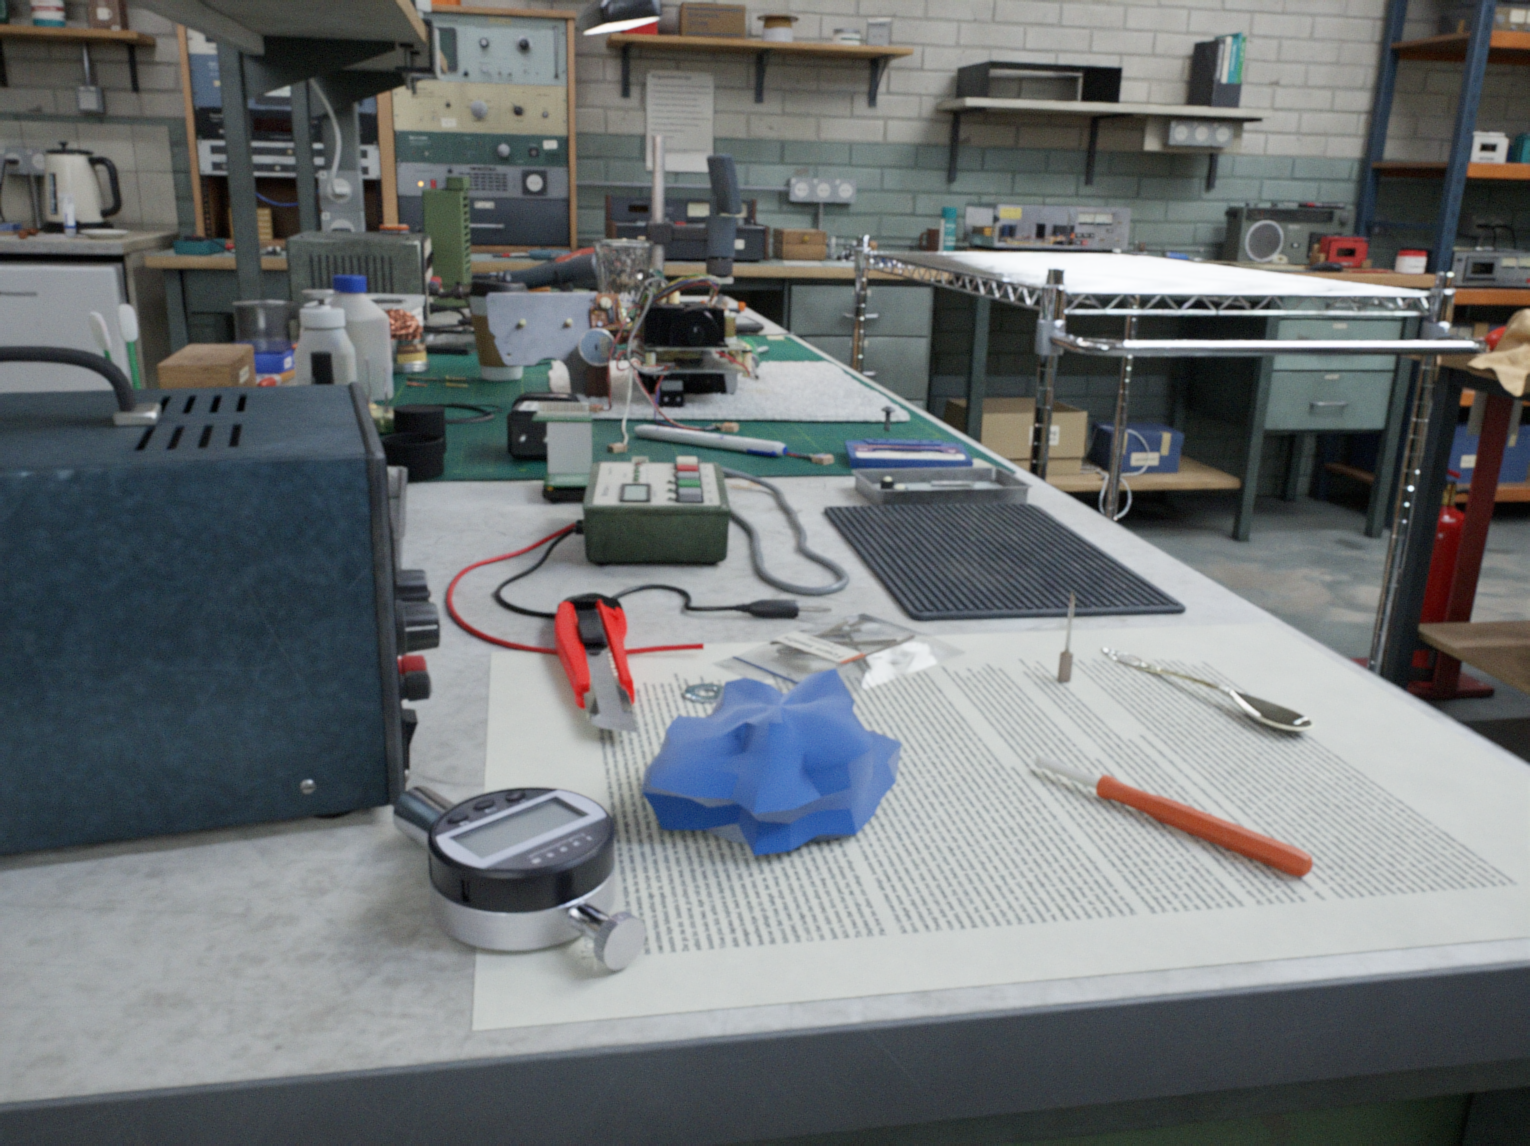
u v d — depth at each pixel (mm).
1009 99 4201
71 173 3527
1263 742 553
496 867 382
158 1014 357
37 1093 325
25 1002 360
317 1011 360
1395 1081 430
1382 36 4360
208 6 1448
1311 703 597
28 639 404
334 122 2233
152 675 420
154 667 419
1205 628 696
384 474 427
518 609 690
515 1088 345
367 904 413
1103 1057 379
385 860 440
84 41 3651
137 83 3730
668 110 4015
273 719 437
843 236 4231
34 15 3526
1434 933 413
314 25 1612
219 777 437
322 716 442
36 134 3718
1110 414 4584
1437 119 4483
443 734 539
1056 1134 410
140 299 3451
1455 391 2554
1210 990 382
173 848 444
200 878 426
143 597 412
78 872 427
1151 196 4378
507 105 3651
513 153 3691
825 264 3681
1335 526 4385
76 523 399
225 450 424
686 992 372
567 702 575
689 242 3579
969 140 4212
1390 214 4554
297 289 1871
